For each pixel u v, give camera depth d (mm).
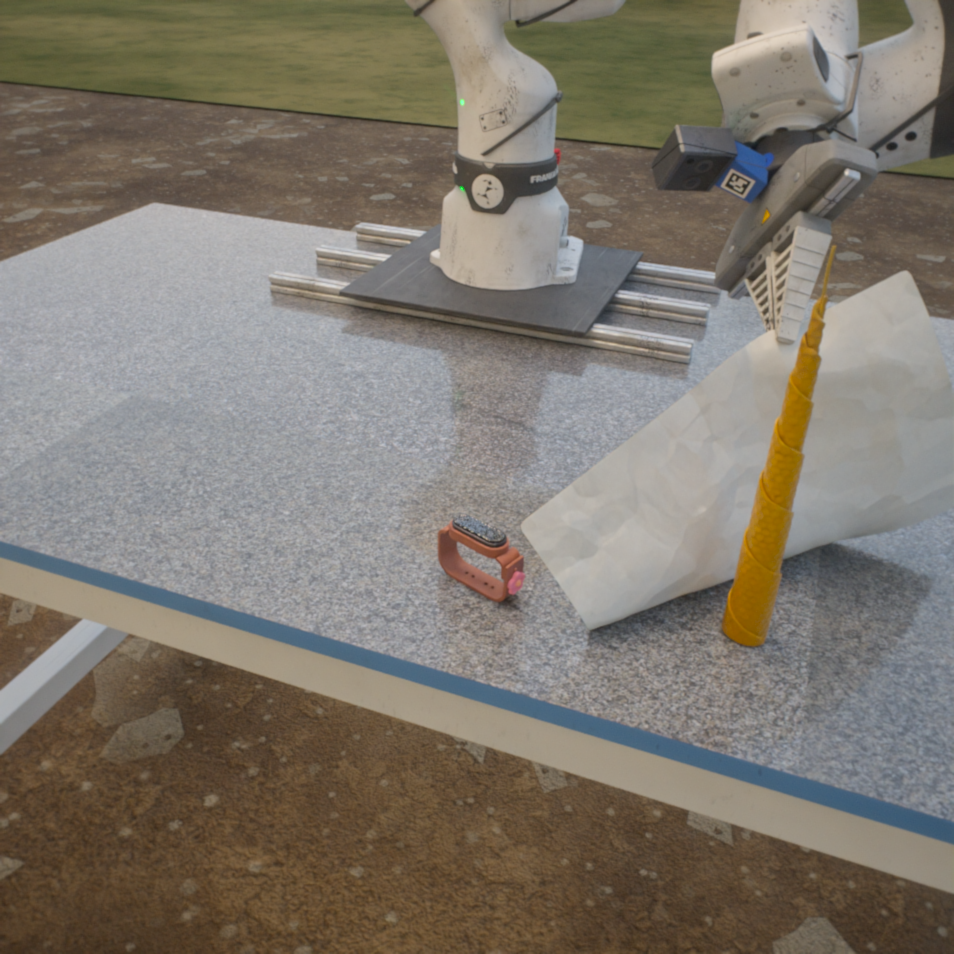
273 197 4467
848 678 571
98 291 1103
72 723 1584
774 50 578
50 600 702
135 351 958
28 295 1086
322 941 1262
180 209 1406
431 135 5790
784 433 521
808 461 622
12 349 955
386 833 1412
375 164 5096
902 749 523
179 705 1626
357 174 4895
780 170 610
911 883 1362
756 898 1334
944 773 509
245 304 1079
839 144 554
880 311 583
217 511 710
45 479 743
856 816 517
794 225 584
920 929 1300
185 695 1647
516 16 958
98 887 1322
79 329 1004
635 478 578
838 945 1276
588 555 573
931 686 567
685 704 549
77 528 686
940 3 638
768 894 1340
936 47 653
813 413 606
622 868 1371
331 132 5789
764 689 561
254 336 1000
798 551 653
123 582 641
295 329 1019
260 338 996
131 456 777
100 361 936
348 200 4456
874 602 636
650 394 903
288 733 1577
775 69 588
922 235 4203
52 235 3875
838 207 584
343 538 684
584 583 575
